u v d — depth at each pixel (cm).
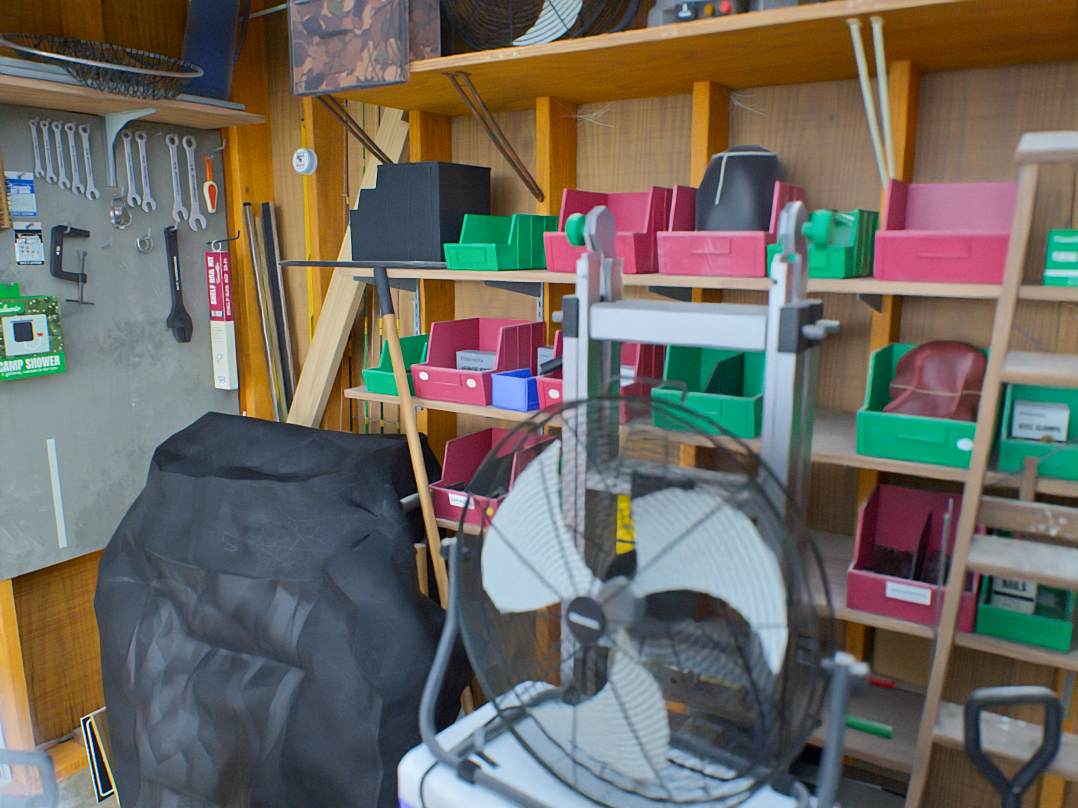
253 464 198.7
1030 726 127.3
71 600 246.7
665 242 160.2
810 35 138.3
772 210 154.9
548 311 208.6
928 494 165.9
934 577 152.8
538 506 124.2
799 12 128.3
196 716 199.0
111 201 229.2
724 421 160.6
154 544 199.5
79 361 226.3
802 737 102.7
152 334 244.2
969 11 122.7
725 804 119.3
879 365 154.3
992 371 119.0
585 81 179.1
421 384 198.3
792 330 125.7
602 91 191.6
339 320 242.3
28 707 224.9
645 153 202.4
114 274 232.2
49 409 220.7
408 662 168.4
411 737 171.1
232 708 190.3
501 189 226.2
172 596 203.2
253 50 260.4
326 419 258.0
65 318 221.8
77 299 224.0
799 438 137.1
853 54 152.1
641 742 114.1
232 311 257.9
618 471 106.9
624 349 197.8
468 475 214.9
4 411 210.9
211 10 226.4
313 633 179.3
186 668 201.0
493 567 121.4
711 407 160.9
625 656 115.4
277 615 182.5
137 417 242.8
